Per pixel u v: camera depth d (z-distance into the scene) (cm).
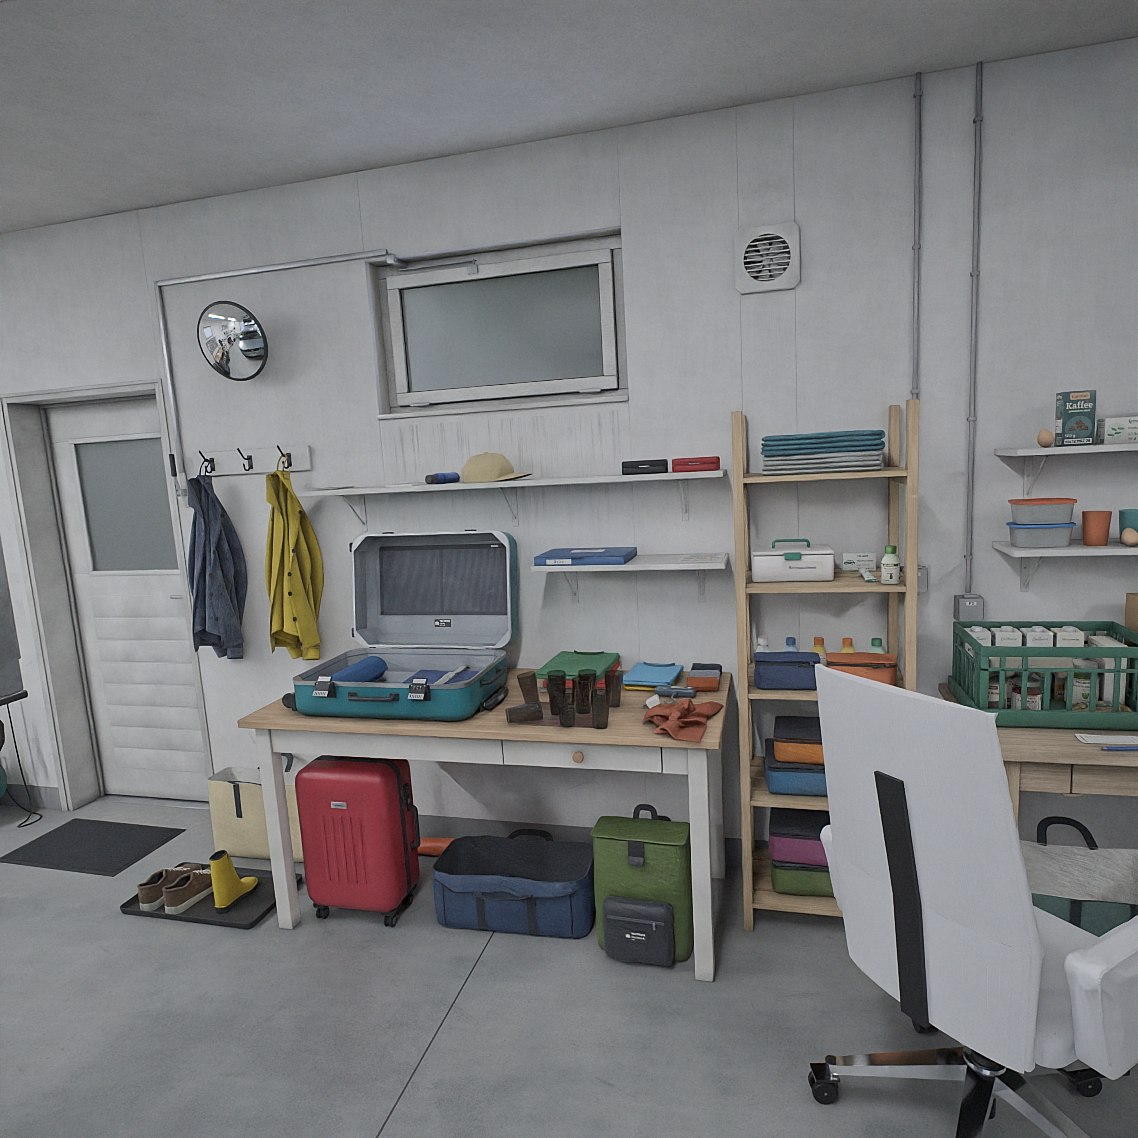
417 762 320.6
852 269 248.5
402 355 299.9
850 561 254.5
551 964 242.0
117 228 317.2
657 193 260.3
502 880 254.7
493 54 209.2
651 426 273.3
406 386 301.7
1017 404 242.5
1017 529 248.1
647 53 213.3
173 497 331.2
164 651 368.1
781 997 221.8
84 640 380.1
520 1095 192.9
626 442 276.5
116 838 343.1
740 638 238.1
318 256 296.0
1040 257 234.6
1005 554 250.2
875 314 248.9
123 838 342.7
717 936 251.1
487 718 243.6
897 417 247.5
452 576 296.0
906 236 243.0
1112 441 222.2
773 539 268.6
